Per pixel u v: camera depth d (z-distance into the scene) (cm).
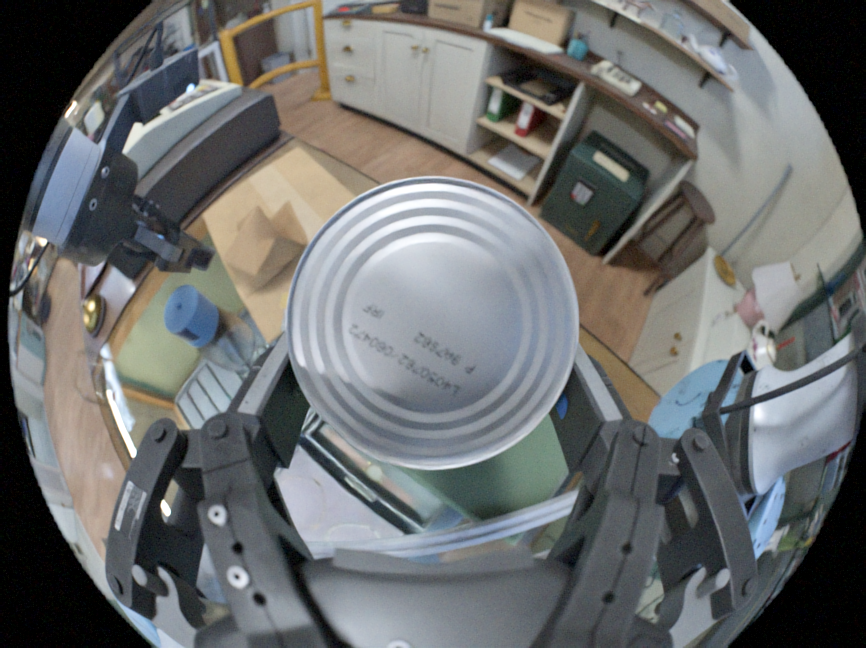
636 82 78.1
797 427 5.7
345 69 144.5
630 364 129.2
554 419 8.8
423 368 7.6
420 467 7.5
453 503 28.9
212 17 78.9
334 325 7.5
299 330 7.5
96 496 63.4
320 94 193.7
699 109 72.2
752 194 77.4
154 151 27.7
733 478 9.8
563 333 7.7
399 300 7.5
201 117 32.4
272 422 6.3
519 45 83.0
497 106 124.5
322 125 179.9
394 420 7.6
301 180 41.8
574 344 7.7
